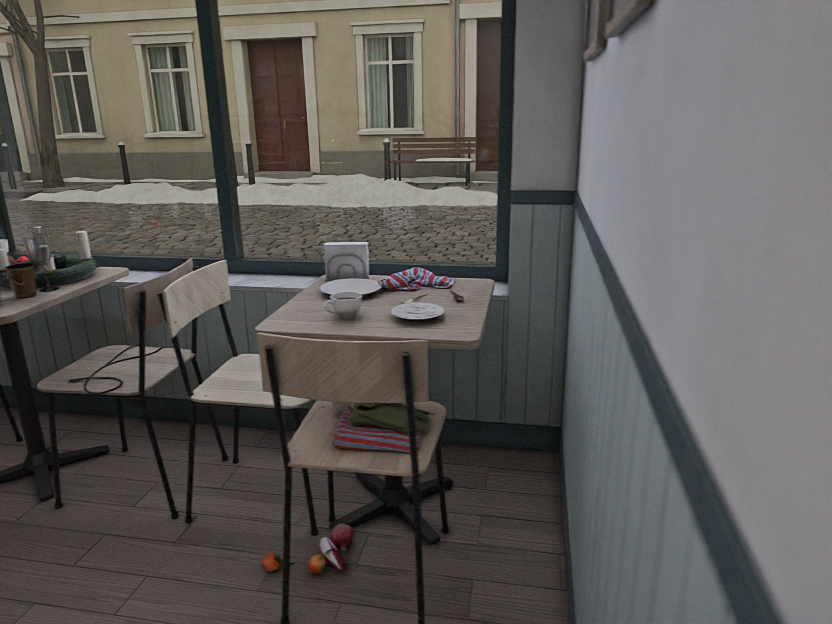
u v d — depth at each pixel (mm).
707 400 493
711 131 513
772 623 335
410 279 2026
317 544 1943
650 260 754
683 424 546
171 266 2732
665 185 685
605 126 1312
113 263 2784
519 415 2421
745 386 409
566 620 1635
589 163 1667
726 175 468
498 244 2424
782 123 365
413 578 1793
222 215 2611
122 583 1796
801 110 339
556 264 2215
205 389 1973
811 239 321
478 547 1915
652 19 807
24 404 2268
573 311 1993
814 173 321
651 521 668
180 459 2440
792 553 328
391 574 1810
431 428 1702
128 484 2281
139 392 1970
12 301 1973
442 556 1879
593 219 1492
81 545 1959
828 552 290
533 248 2213
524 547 1911
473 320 1709
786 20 365
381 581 1784
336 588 1761
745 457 404
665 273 667
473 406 2448
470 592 1740
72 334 2713
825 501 295
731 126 461
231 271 2683
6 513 2126
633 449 797
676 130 642
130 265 2770
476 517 2057
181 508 2134
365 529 2008
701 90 550
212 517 2083
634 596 749
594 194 1493
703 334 512
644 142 830
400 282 2012
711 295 494
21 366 2234
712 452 475
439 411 1798
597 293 1302
